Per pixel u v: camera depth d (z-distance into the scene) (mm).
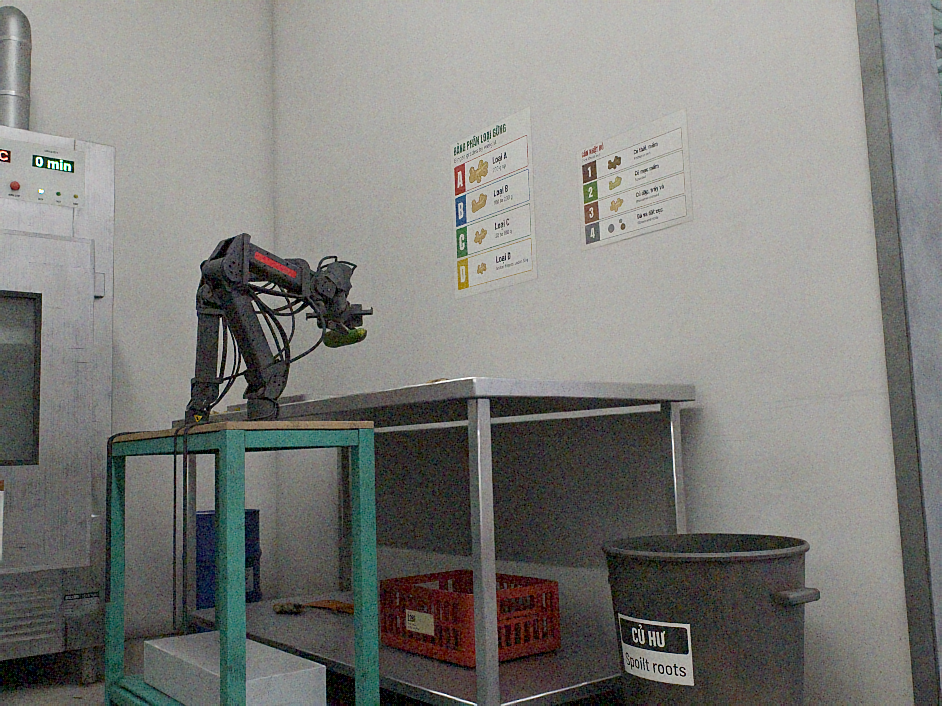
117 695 2225
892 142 1856
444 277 3107
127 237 3777
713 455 2190
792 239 2044
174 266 3889
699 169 2261
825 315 1972
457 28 3110
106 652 2308
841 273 1946
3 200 2847
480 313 2940
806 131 2027
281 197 4151
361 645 1869
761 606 1649
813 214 2005
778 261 2070
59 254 2882
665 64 2363
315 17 3960
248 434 1763
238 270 1946
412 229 3278
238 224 4096
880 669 1840
